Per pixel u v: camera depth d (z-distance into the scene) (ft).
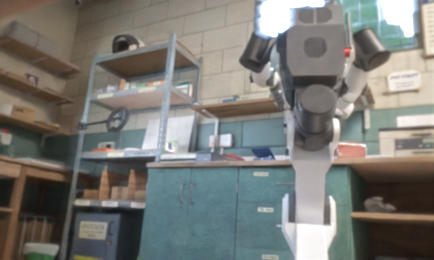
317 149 4.325
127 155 8.247
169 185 6.697
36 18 11.464
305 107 3.719
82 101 11.625
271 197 5.704
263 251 5.545
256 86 8.681
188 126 9.232
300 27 4.323
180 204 6.477
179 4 10.646
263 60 4.850
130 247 8.272
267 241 5.555
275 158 6.314
